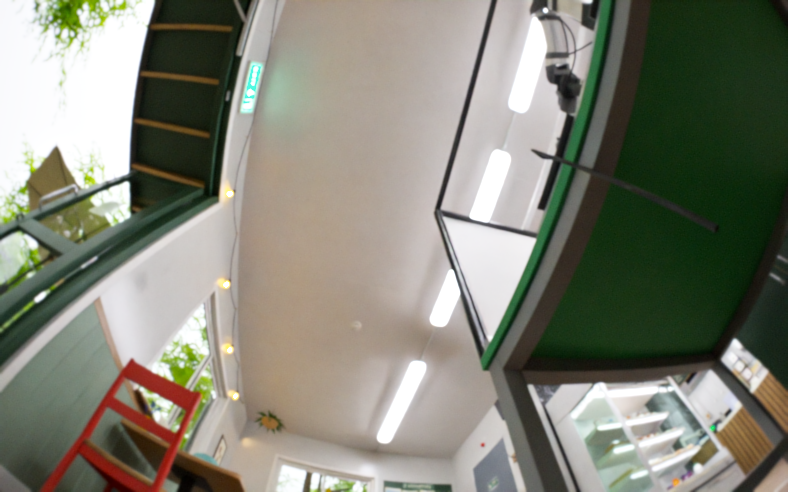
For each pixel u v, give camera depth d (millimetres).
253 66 1691
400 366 2915
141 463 962
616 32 378
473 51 1949
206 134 1897
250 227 2352
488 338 663
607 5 384
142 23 4050
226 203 1996
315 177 2234
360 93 2036
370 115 2094
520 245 1550
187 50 1704
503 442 2720
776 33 328
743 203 520
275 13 1706
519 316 570
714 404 3078
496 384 575
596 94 437
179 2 1543
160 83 1767
